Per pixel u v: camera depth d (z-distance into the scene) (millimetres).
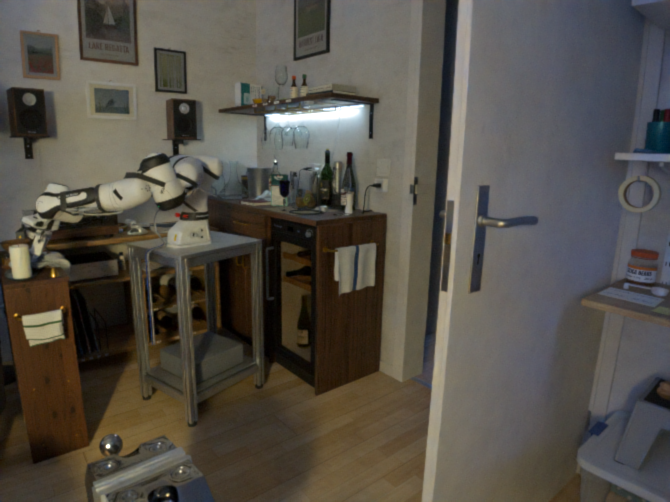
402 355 2316
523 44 879
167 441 974
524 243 1023
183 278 1766
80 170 2526
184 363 1857
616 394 1527
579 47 1038
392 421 1993
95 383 2245
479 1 767
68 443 1701
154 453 929
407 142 2118
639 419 1187
